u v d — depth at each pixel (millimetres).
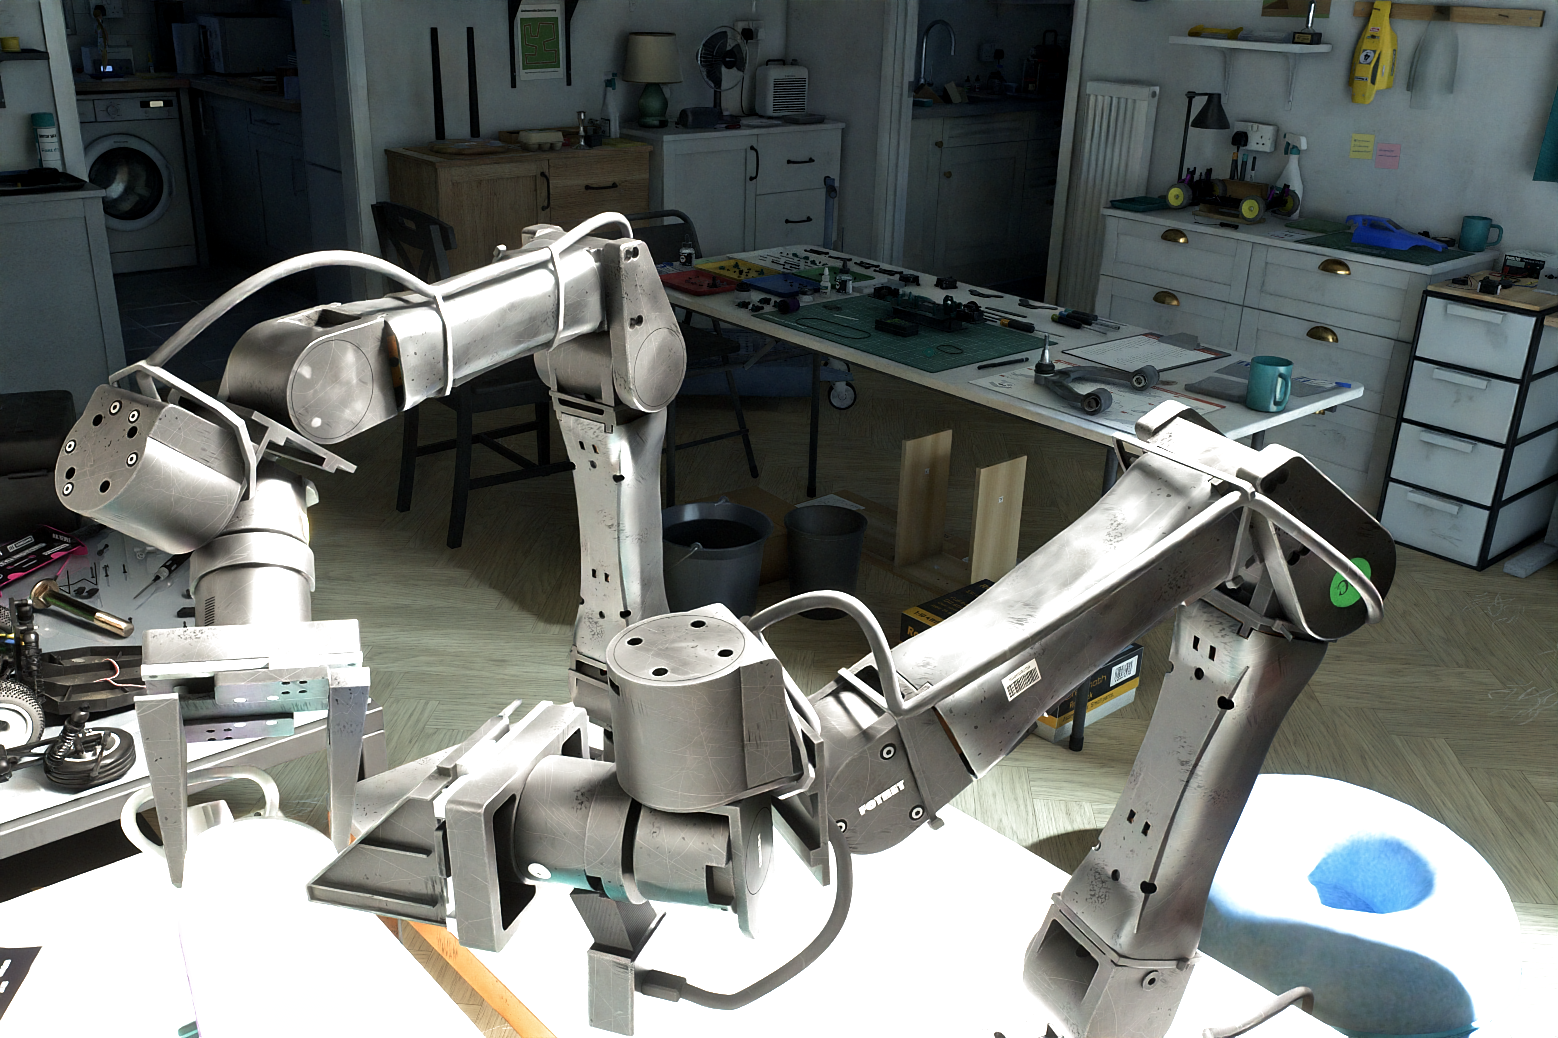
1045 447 4803
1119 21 5048
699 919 990
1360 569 671
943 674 619
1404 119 4358
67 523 2022
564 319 871
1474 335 3780
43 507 2001
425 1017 915
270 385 724
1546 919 2484
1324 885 2379
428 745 2912
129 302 6302
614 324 903
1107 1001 730
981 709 614
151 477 654
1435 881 2201
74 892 1027
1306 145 4540
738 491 3956
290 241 6268
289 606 703
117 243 6710
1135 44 5020
